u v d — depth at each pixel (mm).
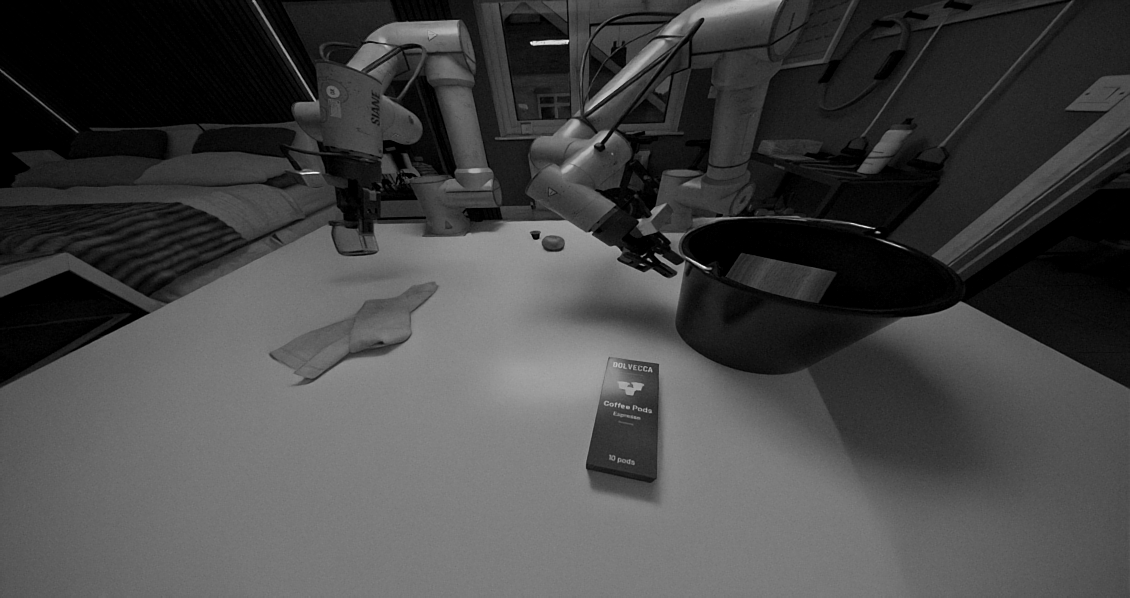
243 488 349
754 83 537
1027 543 287
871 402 422
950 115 993
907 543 290
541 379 473
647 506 322
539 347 535
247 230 1647
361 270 806
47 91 2110
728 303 380
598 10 1900
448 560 289
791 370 453
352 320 591
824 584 267
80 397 468
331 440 396
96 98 2141
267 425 418
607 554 289
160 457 383
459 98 743
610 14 1914
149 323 629
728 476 345
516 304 650
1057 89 773
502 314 621
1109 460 348
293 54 1944
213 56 1953
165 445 397
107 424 426
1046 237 1118
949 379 451
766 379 461
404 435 399
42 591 278
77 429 421
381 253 895
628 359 462
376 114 455
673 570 278
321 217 2257
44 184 1940
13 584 283
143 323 629
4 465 380
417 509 326
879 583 267
